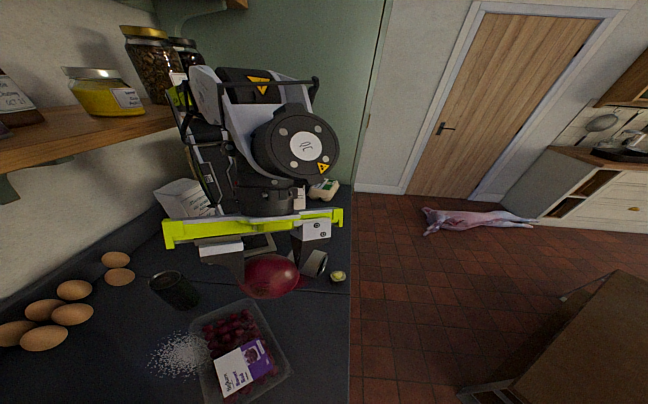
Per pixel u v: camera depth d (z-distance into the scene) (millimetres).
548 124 2006
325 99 795
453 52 1664
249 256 612
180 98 258
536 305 1439
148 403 334
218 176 449
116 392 343
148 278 530
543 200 2128
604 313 980
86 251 497
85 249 508
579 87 1780
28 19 372
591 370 774
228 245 209
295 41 678
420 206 2504
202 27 669
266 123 148
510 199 2532
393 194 2729
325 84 760
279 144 147
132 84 563
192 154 381
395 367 1078
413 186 2638
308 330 444
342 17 630
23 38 369
